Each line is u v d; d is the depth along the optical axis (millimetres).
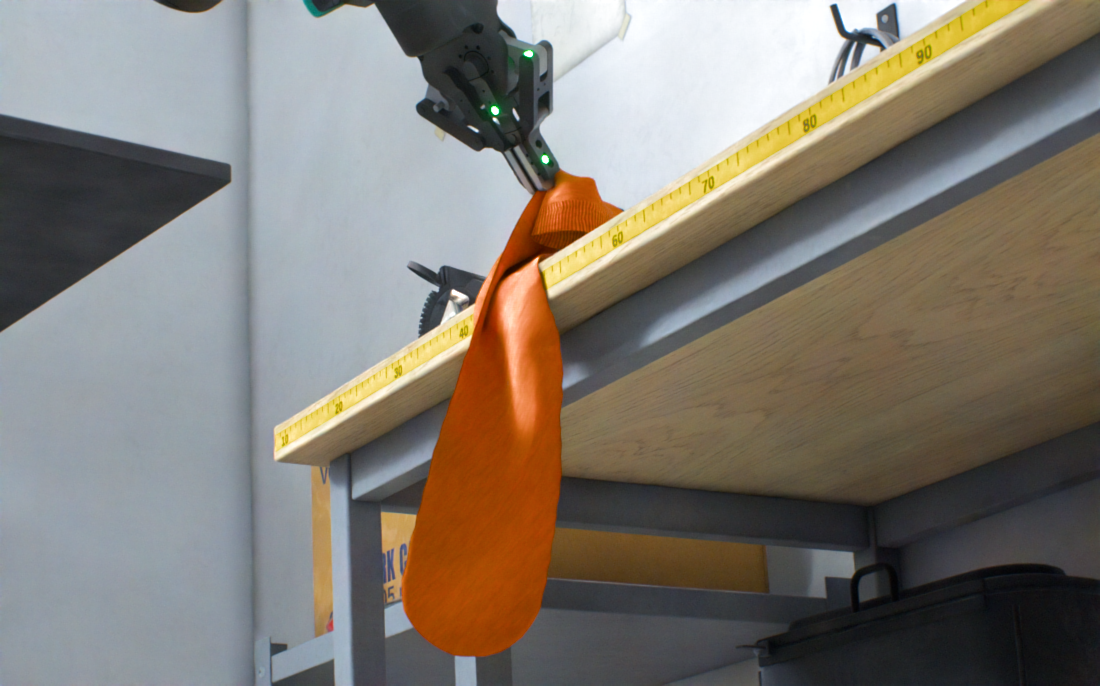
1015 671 1598
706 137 2475
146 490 3358
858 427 1827
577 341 1536
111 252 1345
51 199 1260
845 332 1585
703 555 2155
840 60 2210
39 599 3222
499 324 1536
